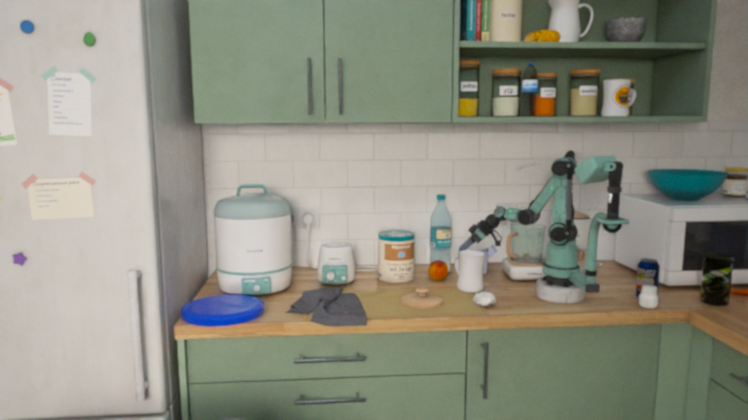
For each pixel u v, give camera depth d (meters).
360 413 1.711
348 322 1.618
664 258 1.918
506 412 1.749
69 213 1.460
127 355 1.529
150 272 1.500
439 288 1.926
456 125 2.181
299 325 1.614
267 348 1.657
